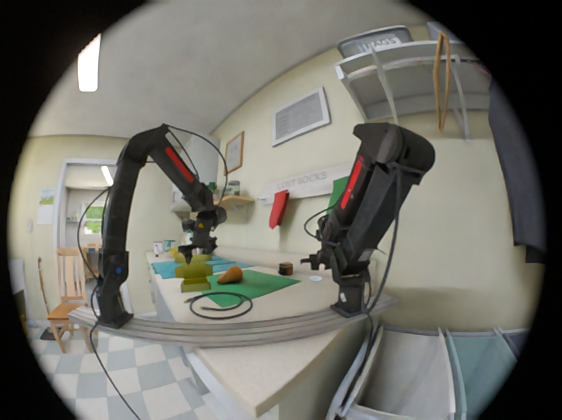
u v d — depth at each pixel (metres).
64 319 0.456
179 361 1.004
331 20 0.343
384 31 0.185
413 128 0.424
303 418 0.241
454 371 0.148
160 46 0.388
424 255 0.450
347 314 0.300
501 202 0.194
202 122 1.471
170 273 0.709
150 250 1.712
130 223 1.506
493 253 0.233
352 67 0.336
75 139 0.709
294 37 0.529
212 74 0.825
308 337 0.270
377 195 0.208
